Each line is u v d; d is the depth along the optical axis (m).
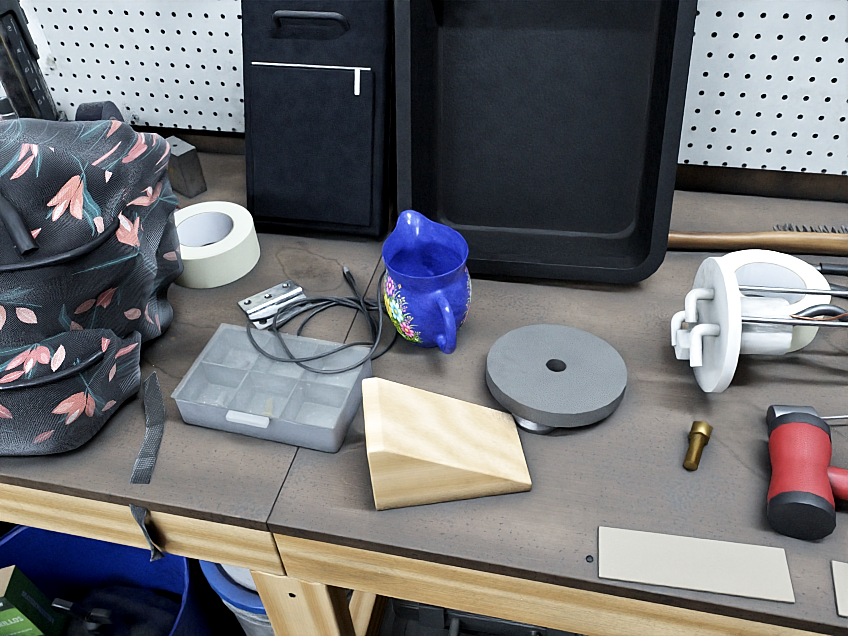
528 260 0.924
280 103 0.967
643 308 0.893
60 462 0.760
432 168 0.983
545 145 0.957
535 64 0.924
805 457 0.664
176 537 0.764
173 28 1.067
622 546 0.655
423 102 0.921
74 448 0.760
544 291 0.925
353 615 1.103
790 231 0.947
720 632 0.649
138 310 0.754
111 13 1.080
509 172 0.980
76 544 1.375
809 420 0.690
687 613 0.640
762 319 0.721
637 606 0.651
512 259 0.928
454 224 1.024
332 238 1.031
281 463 0.746
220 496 0.720
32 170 0.672
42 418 0.706
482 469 0.680
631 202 0.957
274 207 1.012
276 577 0.774
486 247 0.965
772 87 0.935
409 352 0.856
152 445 0.770
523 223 1.001
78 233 0.666
